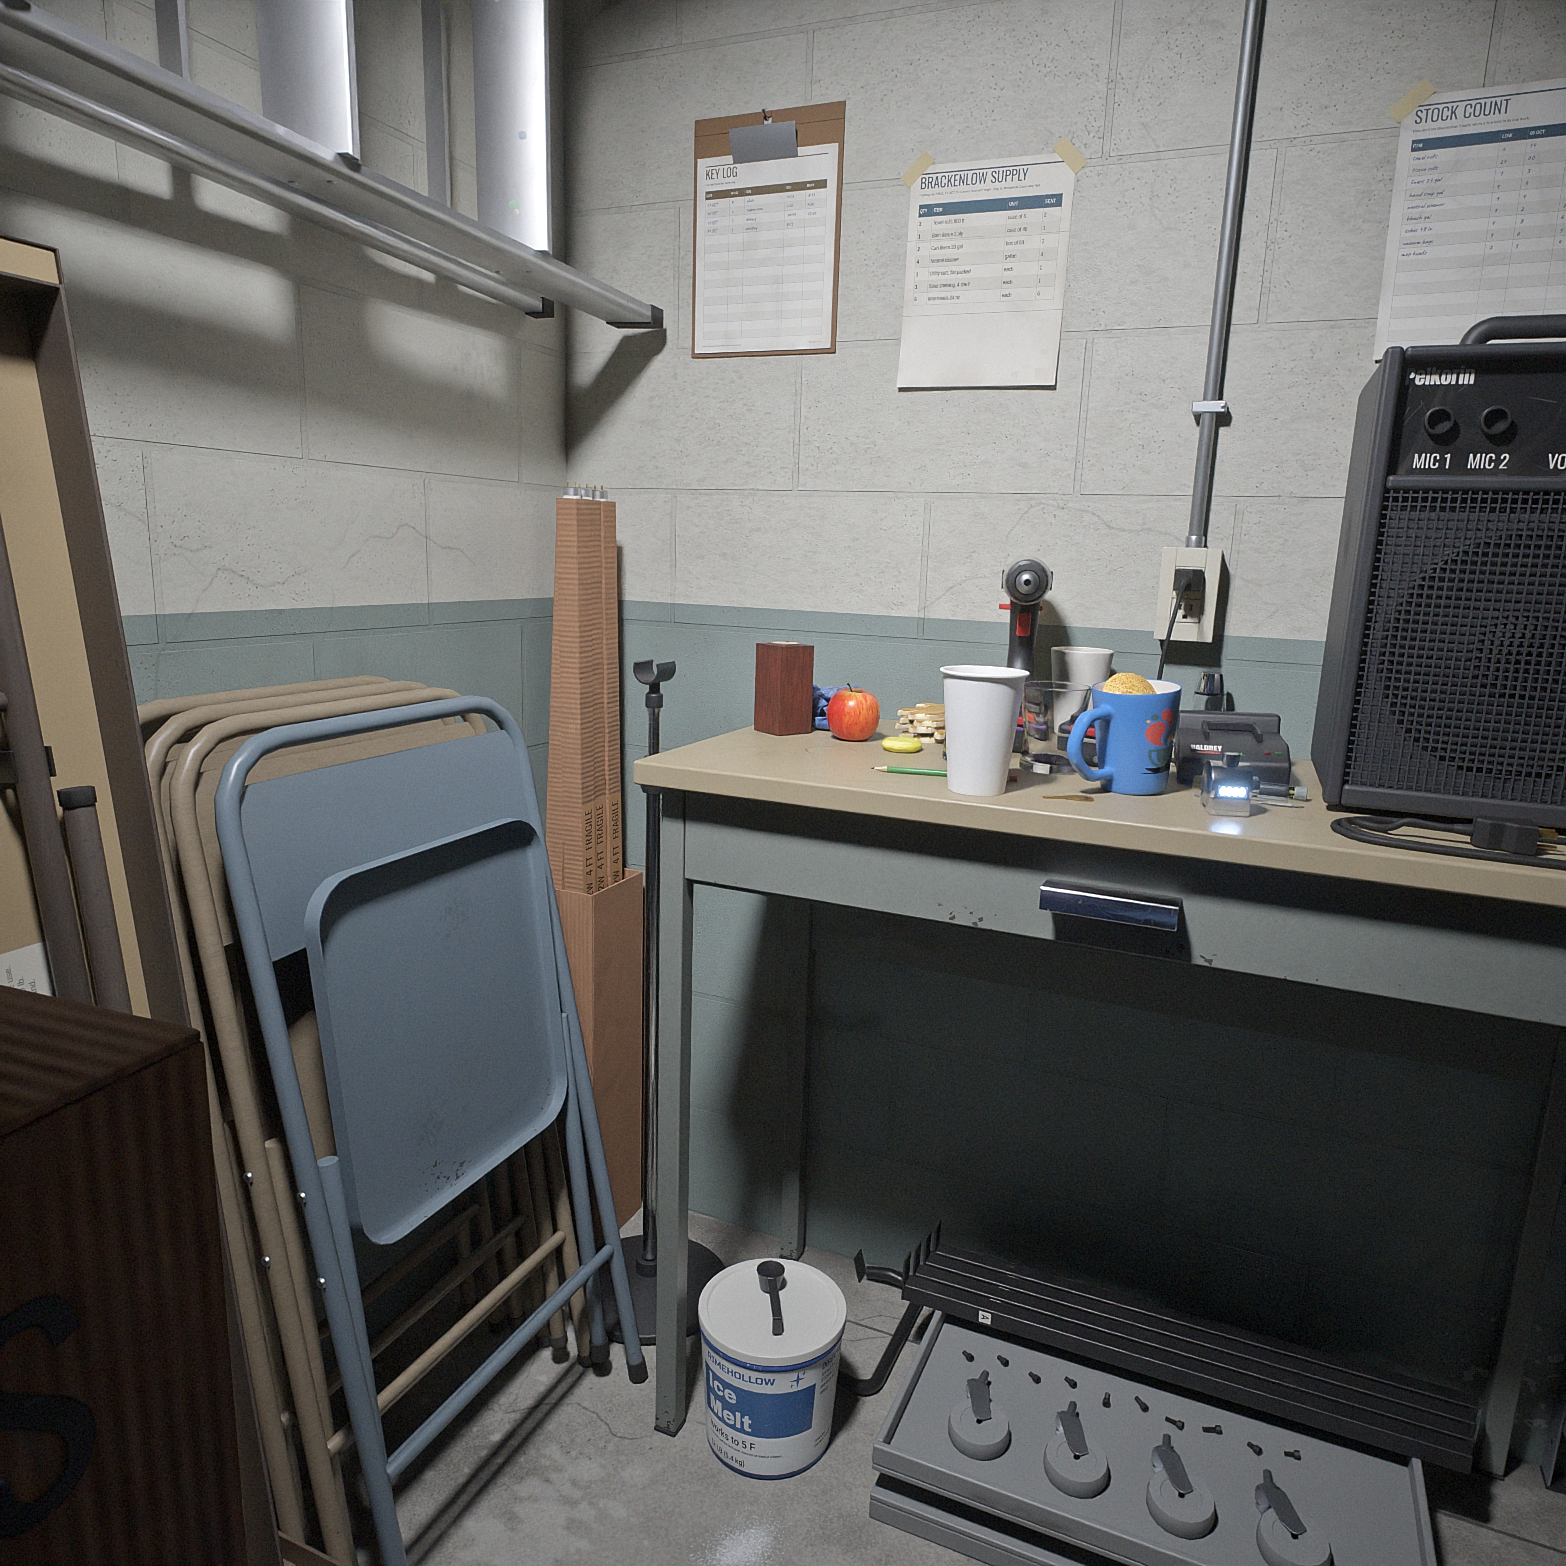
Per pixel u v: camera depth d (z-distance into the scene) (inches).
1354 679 42.13
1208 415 53.27
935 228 57.72
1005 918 44.47
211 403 46.27
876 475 61.41
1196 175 52.55
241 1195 45.26
